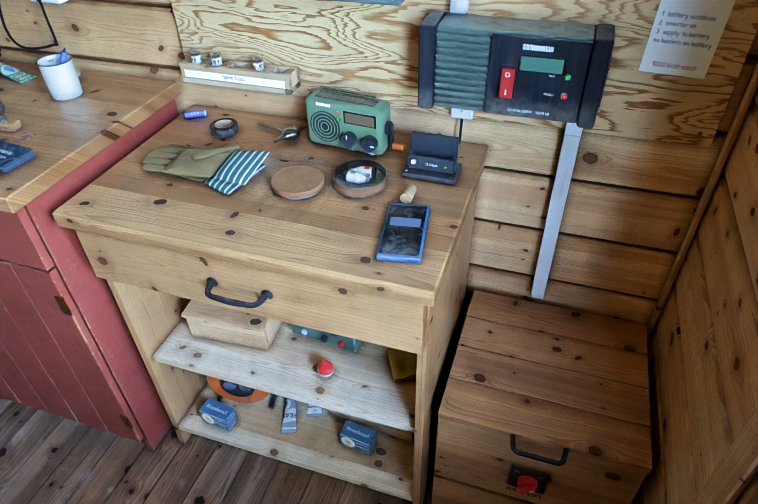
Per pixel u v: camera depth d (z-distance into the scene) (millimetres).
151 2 1217
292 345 1333
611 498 1128
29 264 1084
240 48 1198
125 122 1167
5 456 1524
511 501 1255
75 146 1073
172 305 1361
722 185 1030
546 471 1141
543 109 987
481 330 1277
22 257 1077
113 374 1311
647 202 1135
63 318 1176
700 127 1001
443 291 1031
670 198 1118
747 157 925
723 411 824
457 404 1127
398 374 1241
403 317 907
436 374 1168
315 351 1318
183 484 1452
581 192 1168
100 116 1170
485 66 973
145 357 1306
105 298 1236
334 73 1165
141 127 1244
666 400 1111
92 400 1392
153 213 1001
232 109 1321
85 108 1201
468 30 952
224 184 1046
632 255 1222
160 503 1414
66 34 1340
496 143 1160
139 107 1200
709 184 1058
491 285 1406
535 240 1279
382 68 1124
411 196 996
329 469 1380
